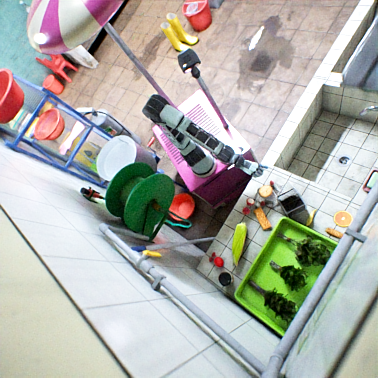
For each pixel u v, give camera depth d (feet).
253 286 4.034
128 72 11.688
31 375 1.128
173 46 10.874
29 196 3.246
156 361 1.647
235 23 9.703
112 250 3.140
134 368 1.478
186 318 2.516
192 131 4.050
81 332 1.545
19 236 2.205
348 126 5.026
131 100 10.980
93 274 2.271
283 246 4.079
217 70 9.376
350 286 1.742
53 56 13.222
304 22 8.372
